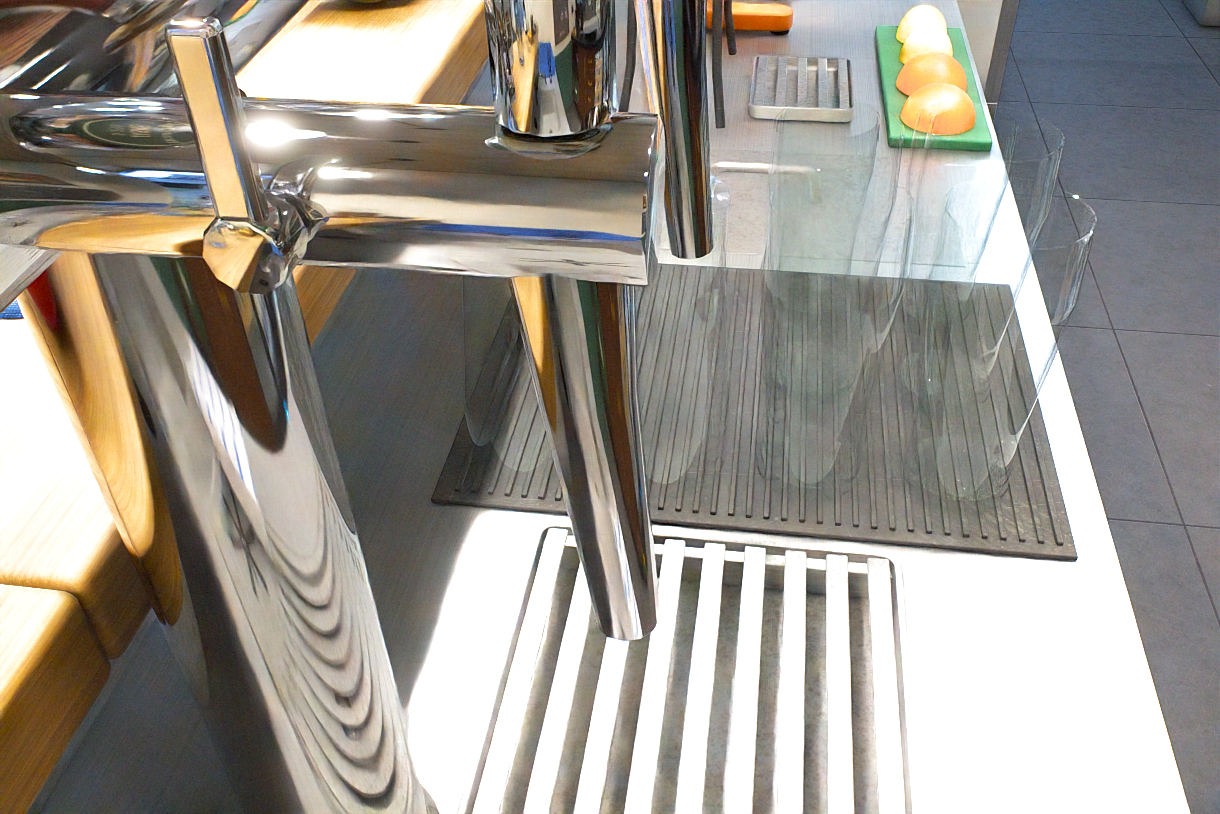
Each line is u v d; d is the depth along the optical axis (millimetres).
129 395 285
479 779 515
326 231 172
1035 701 567
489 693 578
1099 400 2161
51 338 279
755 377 776
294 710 378
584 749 546
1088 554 646
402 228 170
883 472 700
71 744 551
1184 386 2190
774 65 1222
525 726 557
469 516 682
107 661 373
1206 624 1720
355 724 403
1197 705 1604
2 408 426
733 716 528
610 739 519
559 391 192
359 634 387
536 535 624
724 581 627
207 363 286
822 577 613
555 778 504
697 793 496
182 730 564
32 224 180
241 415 301
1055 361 794
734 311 840
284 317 305
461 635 609
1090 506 677
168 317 274
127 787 539
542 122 159
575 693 572
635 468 208
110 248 184
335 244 174
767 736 550
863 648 591
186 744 558
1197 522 1895
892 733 518
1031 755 542
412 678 587
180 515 313
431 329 843
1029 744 547
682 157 335
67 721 351
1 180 176
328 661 375
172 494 308
